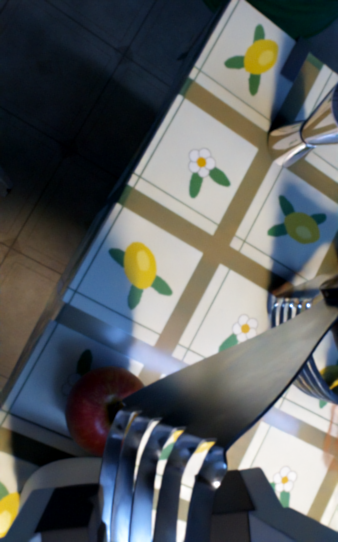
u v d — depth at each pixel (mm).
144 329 315
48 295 1014
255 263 340
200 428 69
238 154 330
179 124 317
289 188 344
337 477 369
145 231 312
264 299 341
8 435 293
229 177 329
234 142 329
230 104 327
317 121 271
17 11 974
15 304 994
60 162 1011
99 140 1035
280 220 342
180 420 76
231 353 103
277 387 73
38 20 987
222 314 331
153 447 78
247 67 330
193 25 1090
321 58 1196
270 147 334
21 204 990
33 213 999
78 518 70
